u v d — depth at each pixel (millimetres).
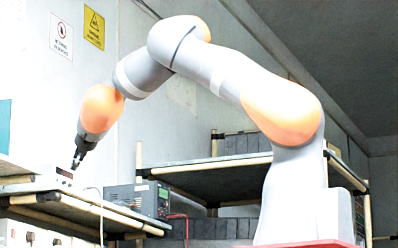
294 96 2436
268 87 2469
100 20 4162
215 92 2619
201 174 4338
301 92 2463
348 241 2405
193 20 2705
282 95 2438
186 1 5219
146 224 3702
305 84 7456
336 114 8561
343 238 2377
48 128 3630
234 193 4779
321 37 6967
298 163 2474
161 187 3829
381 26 6768
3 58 3383
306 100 2447
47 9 3728
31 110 3526
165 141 4710
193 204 4972
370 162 9765
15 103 3425
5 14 3425
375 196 9658
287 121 2424
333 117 8292
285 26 6742
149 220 3682
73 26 3920
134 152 4348
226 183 4540
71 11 3918
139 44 4542
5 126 2955
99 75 4097
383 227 9549
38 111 3573
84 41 3999
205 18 5484
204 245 4083
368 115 9016
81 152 3060
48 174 3139
